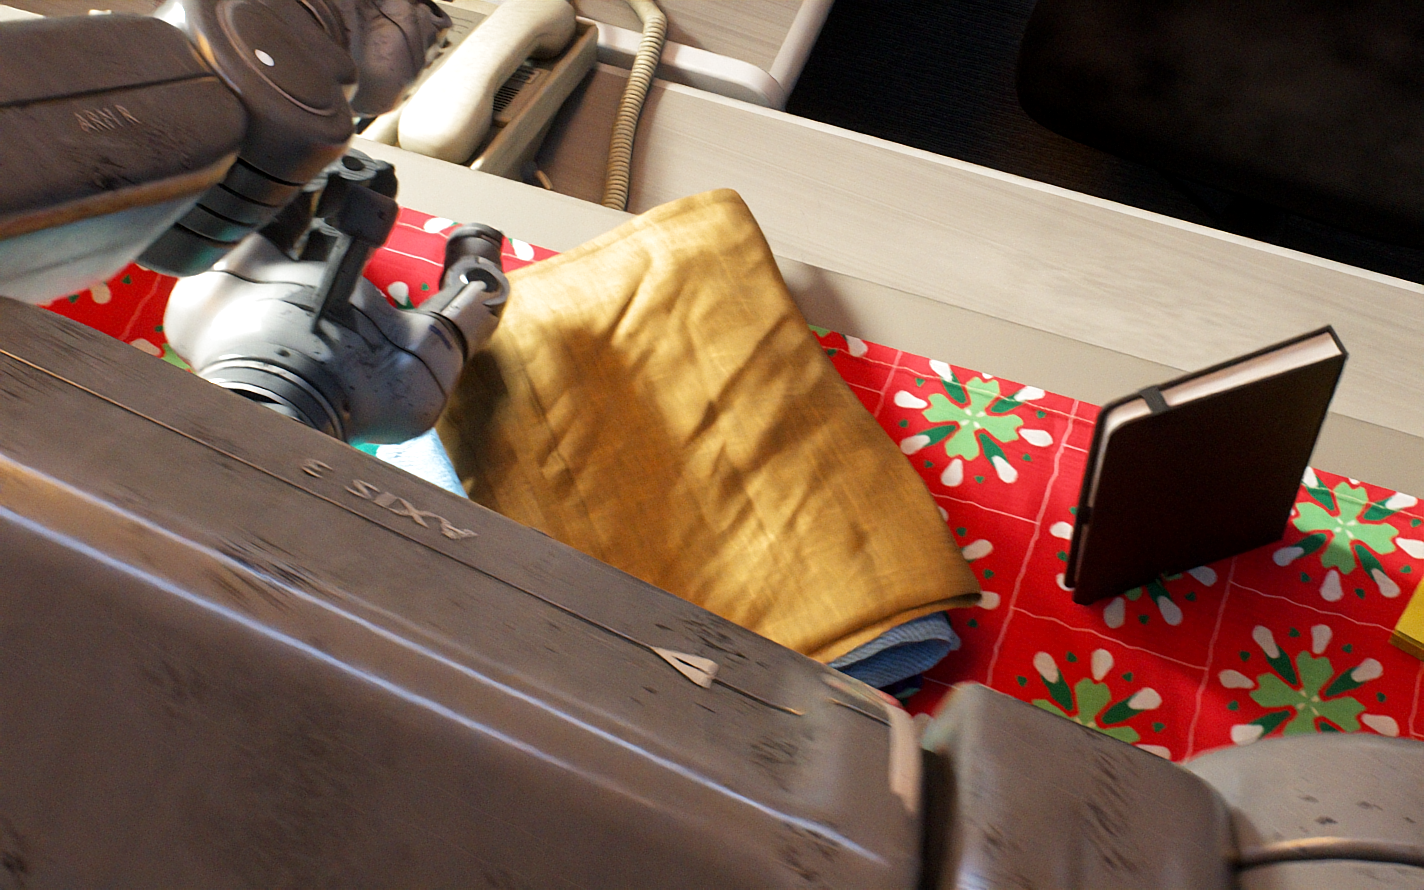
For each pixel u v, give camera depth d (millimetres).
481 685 328
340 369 778
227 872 331
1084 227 1442
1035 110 1874
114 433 349
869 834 331
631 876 326
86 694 328
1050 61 1877
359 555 345
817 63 2501
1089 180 2410
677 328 915
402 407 796
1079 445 941
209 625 325
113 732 329
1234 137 1822
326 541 345
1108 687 873
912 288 1408
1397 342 1393
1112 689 873
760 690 363
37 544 325
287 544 338
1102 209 1451
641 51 1503
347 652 326
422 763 325
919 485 878
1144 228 1442
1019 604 894
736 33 1573
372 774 326
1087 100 1855
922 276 1414
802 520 861
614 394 896
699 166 1463
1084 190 2401
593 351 908
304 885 331
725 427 888
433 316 818
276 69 647
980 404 952
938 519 864
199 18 636
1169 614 893
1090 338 1389
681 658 360
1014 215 1446
